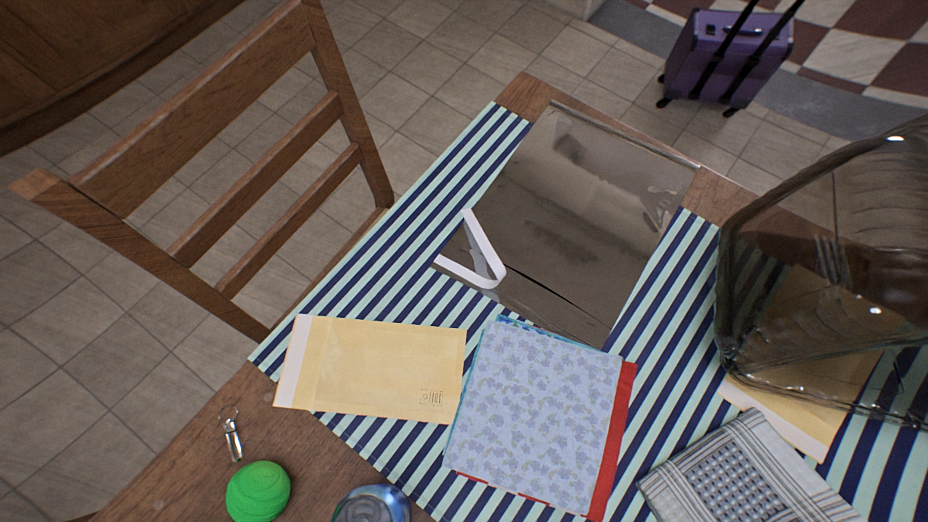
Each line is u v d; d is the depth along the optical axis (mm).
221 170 1646
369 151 916
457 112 1739
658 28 1896
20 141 1671
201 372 1366
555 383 586
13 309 1450
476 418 570
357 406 583
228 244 1530
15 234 1550
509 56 1846
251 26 1926
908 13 1862
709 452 539
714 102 1649
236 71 605
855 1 1906
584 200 697
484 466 548
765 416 573
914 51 1795
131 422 1313
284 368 603
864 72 1774
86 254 1521
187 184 1624
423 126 1716
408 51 1862
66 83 1642
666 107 1736
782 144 1663
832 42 1838
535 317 628
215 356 1384
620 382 587
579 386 584
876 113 1702
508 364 595
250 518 490
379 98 1769
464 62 1837
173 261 667
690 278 649
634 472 552
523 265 653
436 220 690
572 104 775
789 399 583
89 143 1698
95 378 1363
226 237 1541
